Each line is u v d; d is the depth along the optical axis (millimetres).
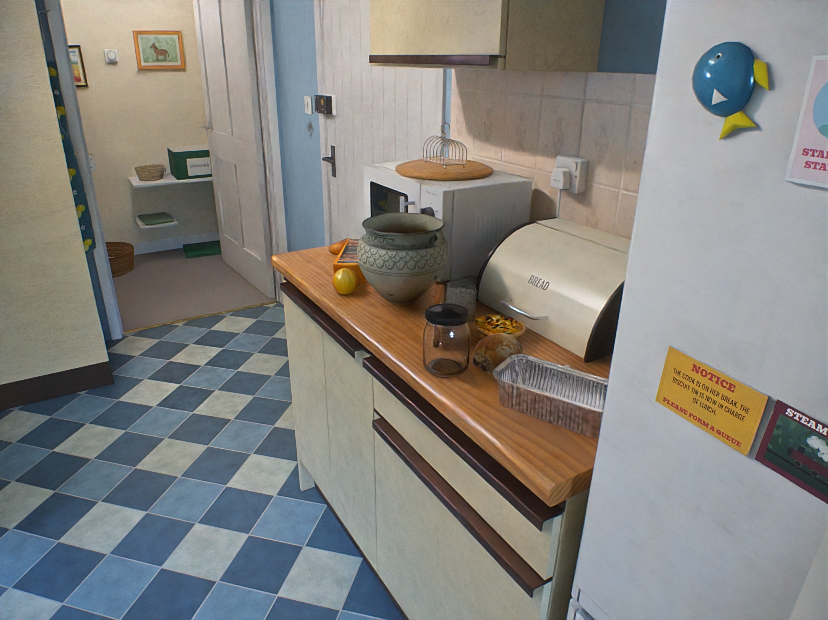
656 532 717
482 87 1756
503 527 1001
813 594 545
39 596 1682
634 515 744
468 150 1879
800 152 485
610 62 1355
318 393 1729
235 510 2038
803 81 476
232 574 1780
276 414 2595
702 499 648
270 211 3543
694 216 590
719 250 574
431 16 1405
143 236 4657
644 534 735
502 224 1577
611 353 1197
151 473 2211
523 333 1292
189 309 3659
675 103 582
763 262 538
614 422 743
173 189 4655
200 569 1795
